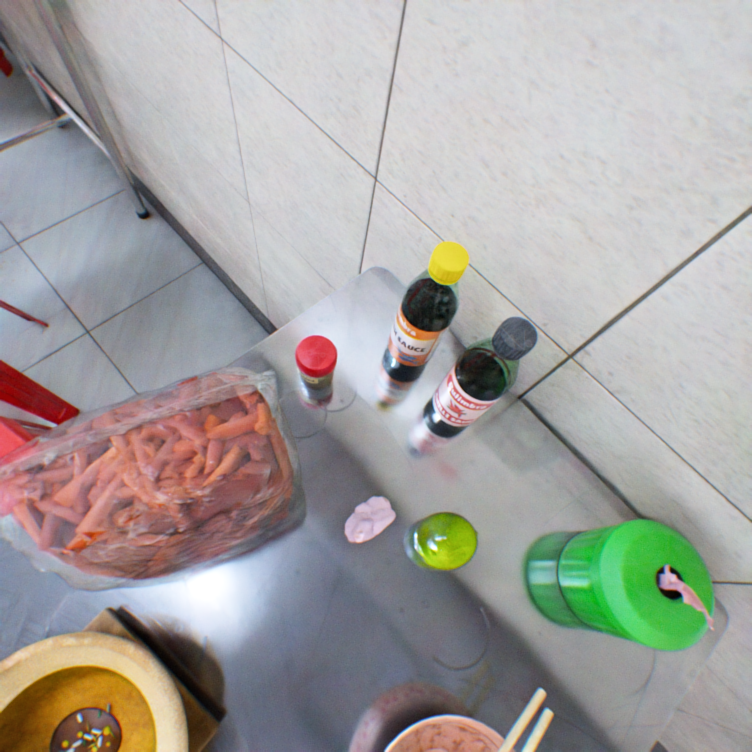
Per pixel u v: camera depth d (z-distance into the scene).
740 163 0.276
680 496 0.492
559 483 0.548
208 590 0.465
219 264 1.349
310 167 0.645
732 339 0.345
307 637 0.459
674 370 0.400
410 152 0.479
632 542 0.429
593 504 0.543
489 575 0.500
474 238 0.486
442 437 0.554
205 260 1.450
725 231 0.307
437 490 0.529
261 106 0.643
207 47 0.654
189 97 0.801
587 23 0.291
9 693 0.362
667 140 0.298
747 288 0.316
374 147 0.517
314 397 0.555
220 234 1.159
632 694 0.472
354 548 0.496
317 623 0.465
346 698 0.443
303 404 0.550
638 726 0.461
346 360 0.578
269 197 0.806
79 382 1.287
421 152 0.467
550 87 0.332
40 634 0.436
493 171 0.415
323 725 0.433
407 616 0.476
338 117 0.532
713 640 0.500
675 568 0.420
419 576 0.492
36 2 0.933
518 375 0.576
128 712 0.396
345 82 0.488
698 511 0.486
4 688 0.359
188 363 1.343
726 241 0.308
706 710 0.754
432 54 0.388
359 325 0.599
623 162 0.326
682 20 0.256
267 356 0.568
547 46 0.317
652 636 0.404
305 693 0.441
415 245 0.571
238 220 0.997
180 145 0.982
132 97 1.023
